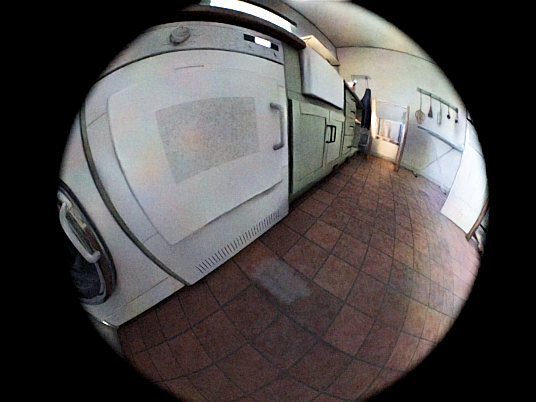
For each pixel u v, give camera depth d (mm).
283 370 145
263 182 408
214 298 355
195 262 360
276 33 150
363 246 483
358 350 146
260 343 229
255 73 208
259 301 354
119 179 124
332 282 382
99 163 69
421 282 222
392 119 1254
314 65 318
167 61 74
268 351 205
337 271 415
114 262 132
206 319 281
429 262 265
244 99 233
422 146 996
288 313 313
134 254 192
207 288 385
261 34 140
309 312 307
